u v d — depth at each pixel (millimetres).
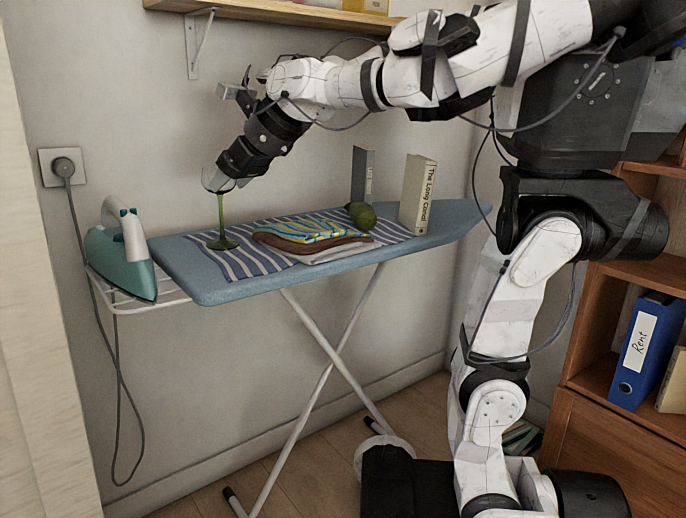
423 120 663
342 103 714
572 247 793
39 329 497
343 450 1628
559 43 549
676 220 1270
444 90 624
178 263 904
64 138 955
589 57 655
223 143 1169
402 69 607
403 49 592
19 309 479
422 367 2011
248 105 855
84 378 1132
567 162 747
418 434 1714
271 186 1293
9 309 474
